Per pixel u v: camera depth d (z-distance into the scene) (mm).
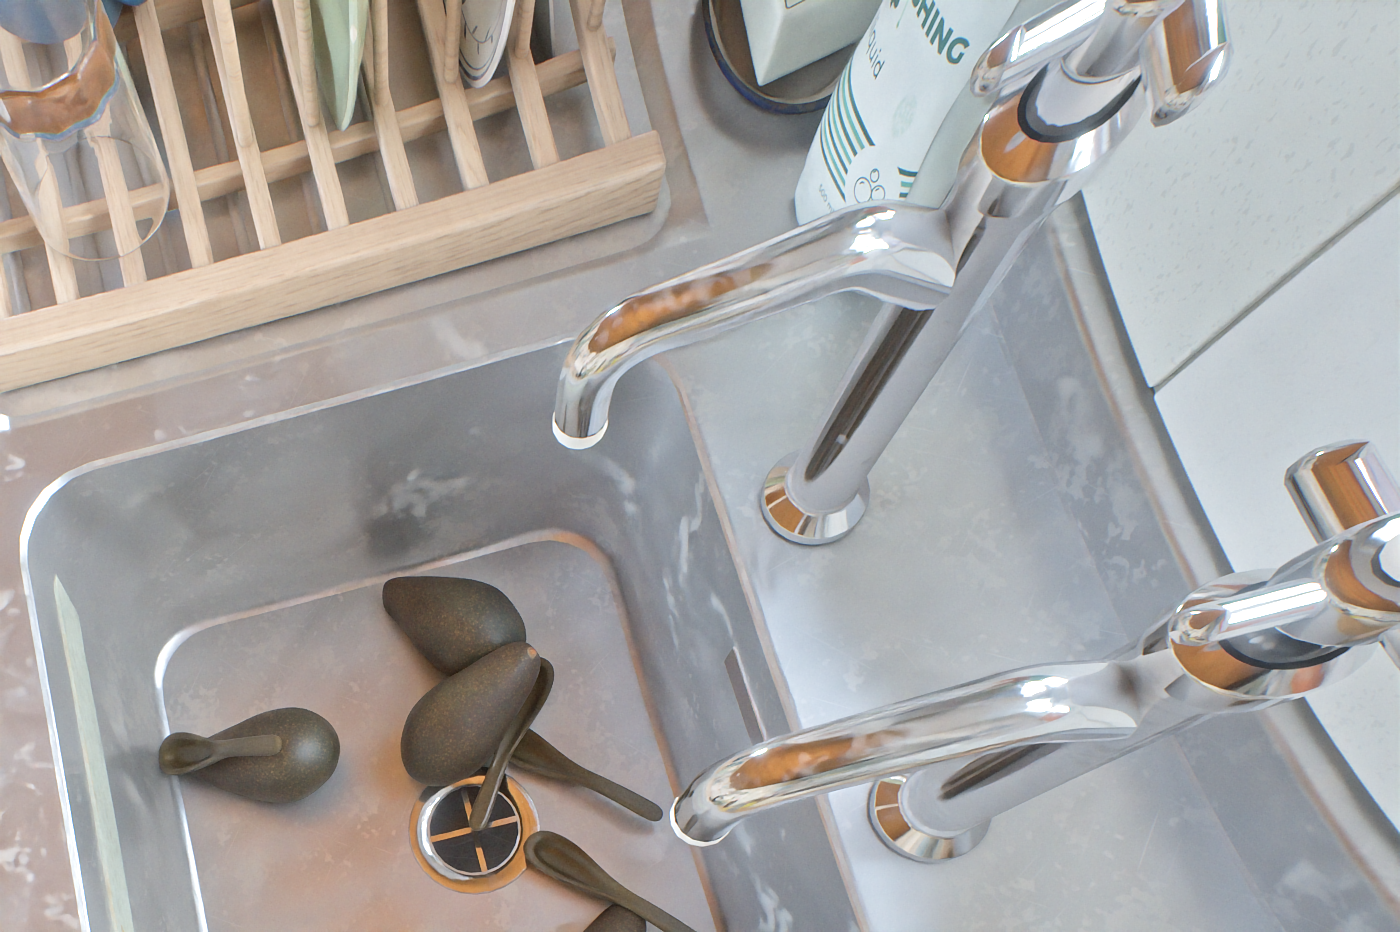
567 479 684
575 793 696
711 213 572
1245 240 442
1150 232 474
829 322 552
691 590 595
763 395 547
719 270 355
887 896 485
